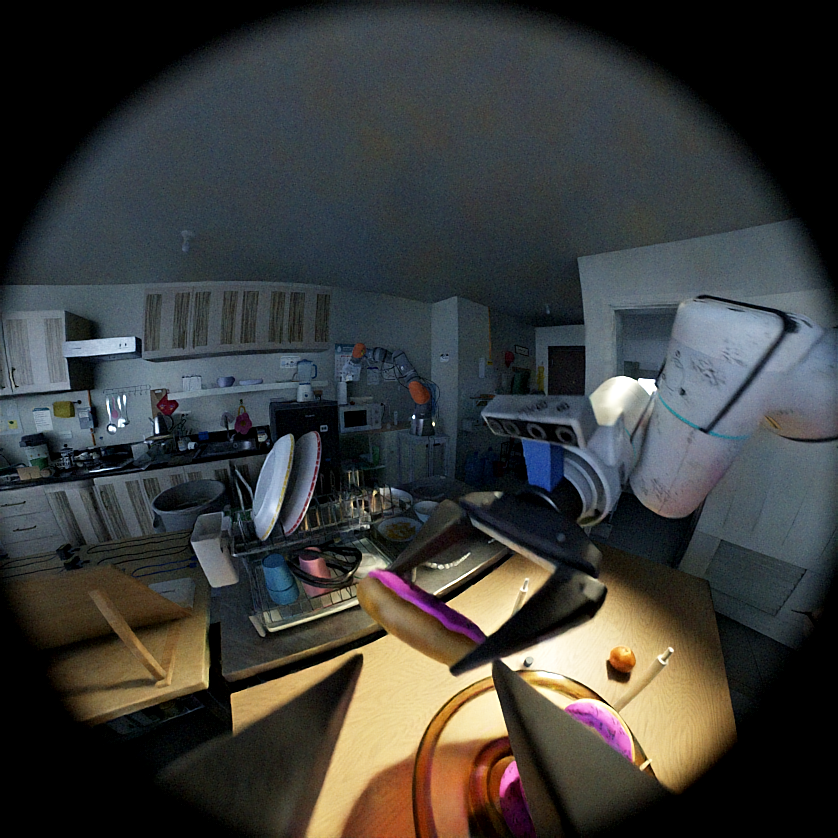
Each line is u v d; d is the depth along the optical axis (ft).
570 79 0.939
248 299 5.413
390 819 0.397
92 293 3.065
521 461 12.231
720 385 0.316
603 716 0.478
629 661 0.877
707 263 2.333
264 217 3.255
